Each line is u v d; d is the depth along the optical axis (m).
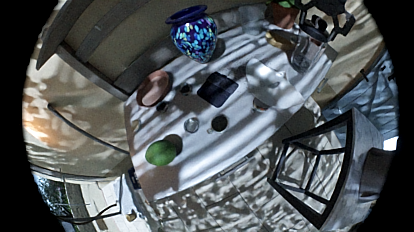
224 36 0.414
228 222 0.730
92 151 0.509
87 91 0.273
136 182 1.037
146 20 0.254
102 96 0.355
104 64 0.269
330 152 0.484
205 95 0.312
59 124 0.176
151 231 0.762
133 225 0.813
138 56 0.355
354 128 0.130
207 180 0.974
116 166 0.922
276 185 0.583
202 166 0.244
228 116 0.275
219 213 0.798
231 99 0.291
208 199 0.889
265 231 0.566
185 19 0.177
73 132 0.292
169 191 0.235
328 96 0.701
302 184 0.684
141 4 0.176
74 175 0.409
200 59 0.315
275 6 0.272
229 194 0.868
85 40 0.127
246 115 0.265
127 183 1.141
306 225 0.399
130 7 0.162
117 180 1.169
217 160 0.242
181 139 0.284
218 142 0.258
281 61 0.297
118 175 1.162
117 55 0.287
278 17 0.322
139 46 0.324
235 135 0.254
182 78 0.367
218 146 0.254
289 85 0.236
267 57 0.315
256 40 0.361
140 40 0.306
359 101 0.282
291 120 0.971
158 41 0.341
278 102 0.242
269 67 0.299
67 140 0.261
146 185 0.254
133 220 0.801
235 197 0.841
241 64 0.328
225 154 0.243
